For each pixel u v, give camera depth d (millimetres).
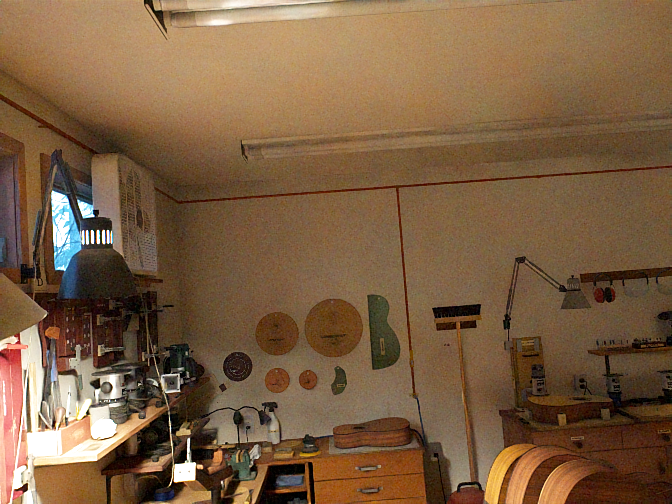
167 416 3140
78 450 1861
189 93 2229
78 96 2174
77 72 1955
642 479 1710
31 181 2029
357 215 3939
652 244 3939
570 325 3901
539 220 3944
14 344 1638
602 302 3818
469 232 3936
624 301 3913
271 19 1535
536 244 3934
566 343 3893
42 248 2072
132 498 2763
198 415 3848
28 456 1736
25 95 2032
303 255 3919
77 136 2443
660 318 3780
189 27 1545
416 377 3872
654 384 3879
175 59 1911
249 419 3802
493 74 2270
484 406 3863
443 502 3822
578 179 3964
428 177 3958
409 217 3940
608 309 3909
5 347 1637
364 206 3943
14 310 1063
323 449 3514
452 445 3846
